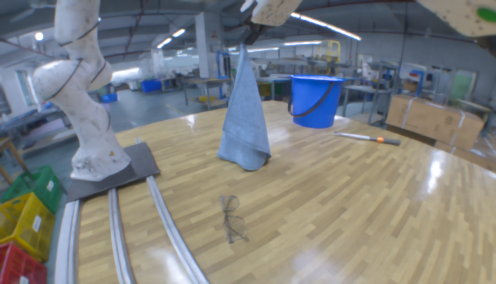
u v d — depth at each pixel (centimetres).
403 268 22.4
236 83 41.2
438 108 90.1
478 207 29.9
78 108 35.1
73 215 32.5
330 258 27.0
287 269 25.9
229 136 52.3
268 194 43.6
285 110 115.1
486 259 17.3
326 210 37.8
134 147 64.7
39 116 202.7
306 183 46.9
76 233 28.8
